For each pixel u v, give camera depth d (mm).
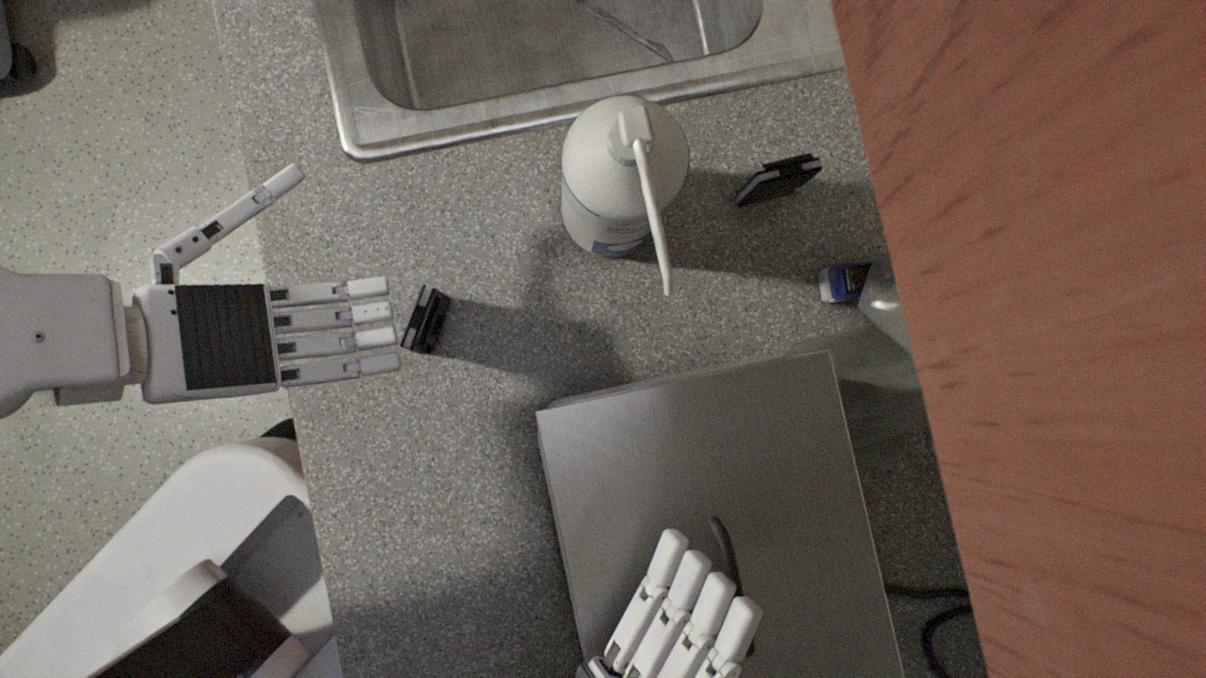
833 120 734
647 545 501
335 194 717
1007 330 121
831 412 508
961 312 133
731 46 829
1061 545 119
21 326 432
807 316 723
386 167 720
